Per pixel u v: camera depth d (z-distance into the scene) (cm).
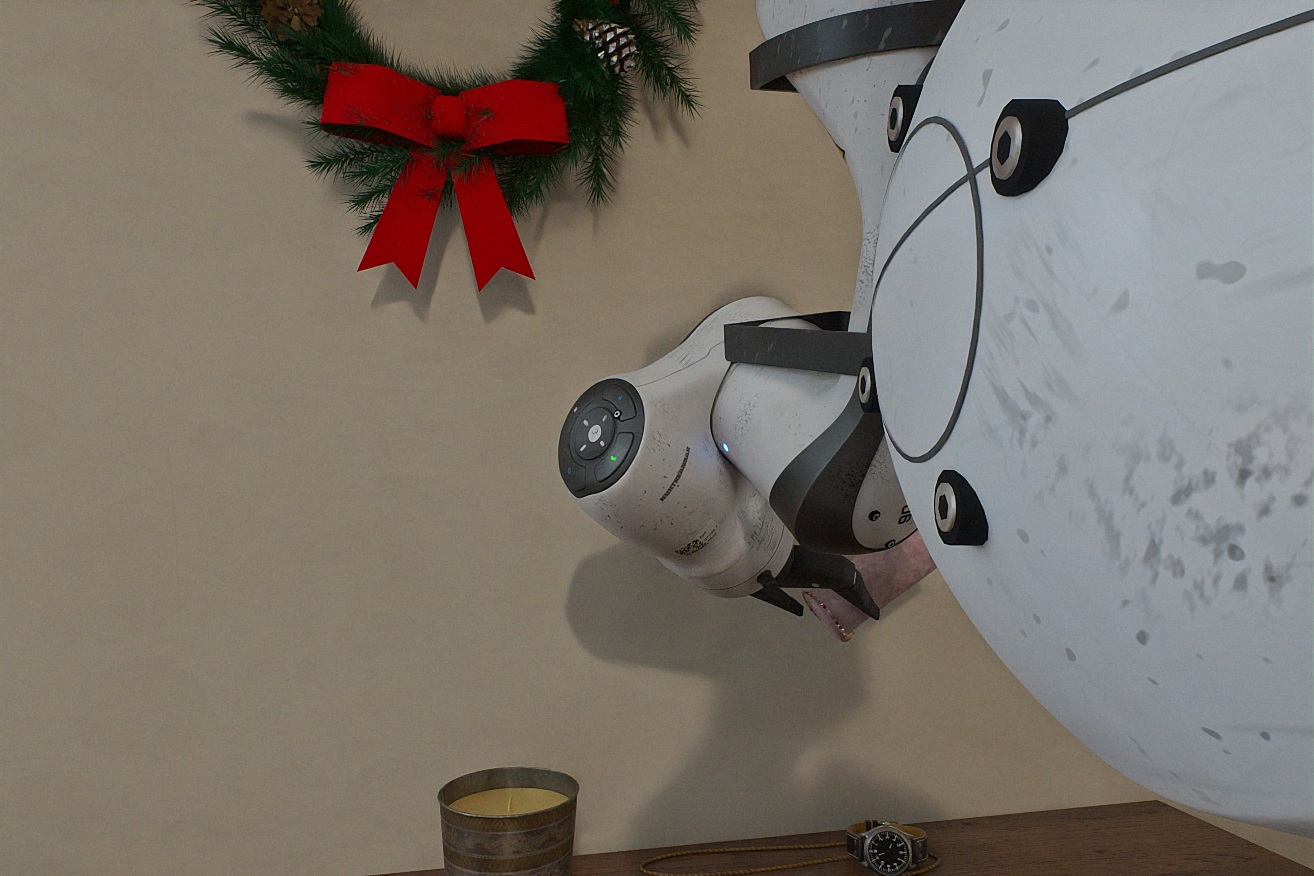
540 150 74.1
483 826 48.5
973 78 7.0
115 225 71.3
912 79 34.8
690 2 79.6
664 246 81.5
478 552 76.2
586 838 76.9
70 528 69.4
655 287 81.1
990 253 6.4
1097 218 5.5
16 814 67.4
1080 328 5.7
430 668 74.8
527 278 78.5
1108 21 5.6
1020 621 7.3
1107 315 5.5
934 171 7.3
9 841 67.2
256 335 73.2
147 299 71.5
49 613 68.7
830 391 42.8
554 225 79.4
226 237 73.1
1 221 69.5
